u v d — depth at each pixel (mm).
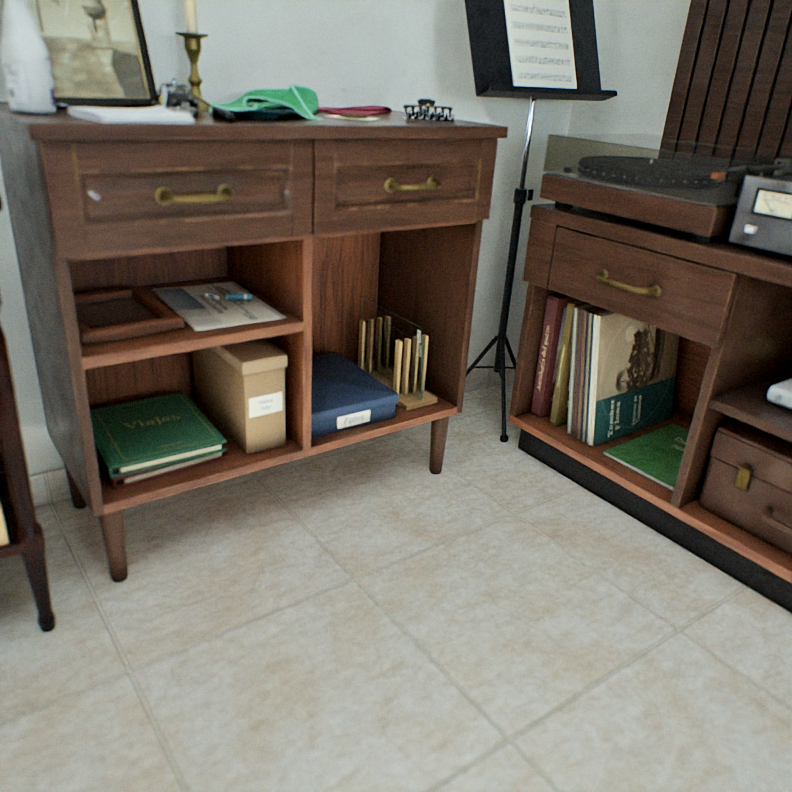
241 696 1088
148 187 1030
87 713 1045
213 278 1514
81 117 1010
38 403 1431
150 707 1060
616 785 987
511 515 1575
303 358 1326
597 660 1197
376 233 1728
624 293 1427
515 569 1404
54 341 1152
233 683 1109
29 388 1410
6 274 1308
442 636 1227
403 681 1132
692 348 1813
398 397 1539
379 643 1203
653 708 1112
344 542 1451
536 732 1059
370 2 1517
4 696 1064
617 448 1661
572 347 1661
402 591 1326
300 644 1191
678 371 1860
